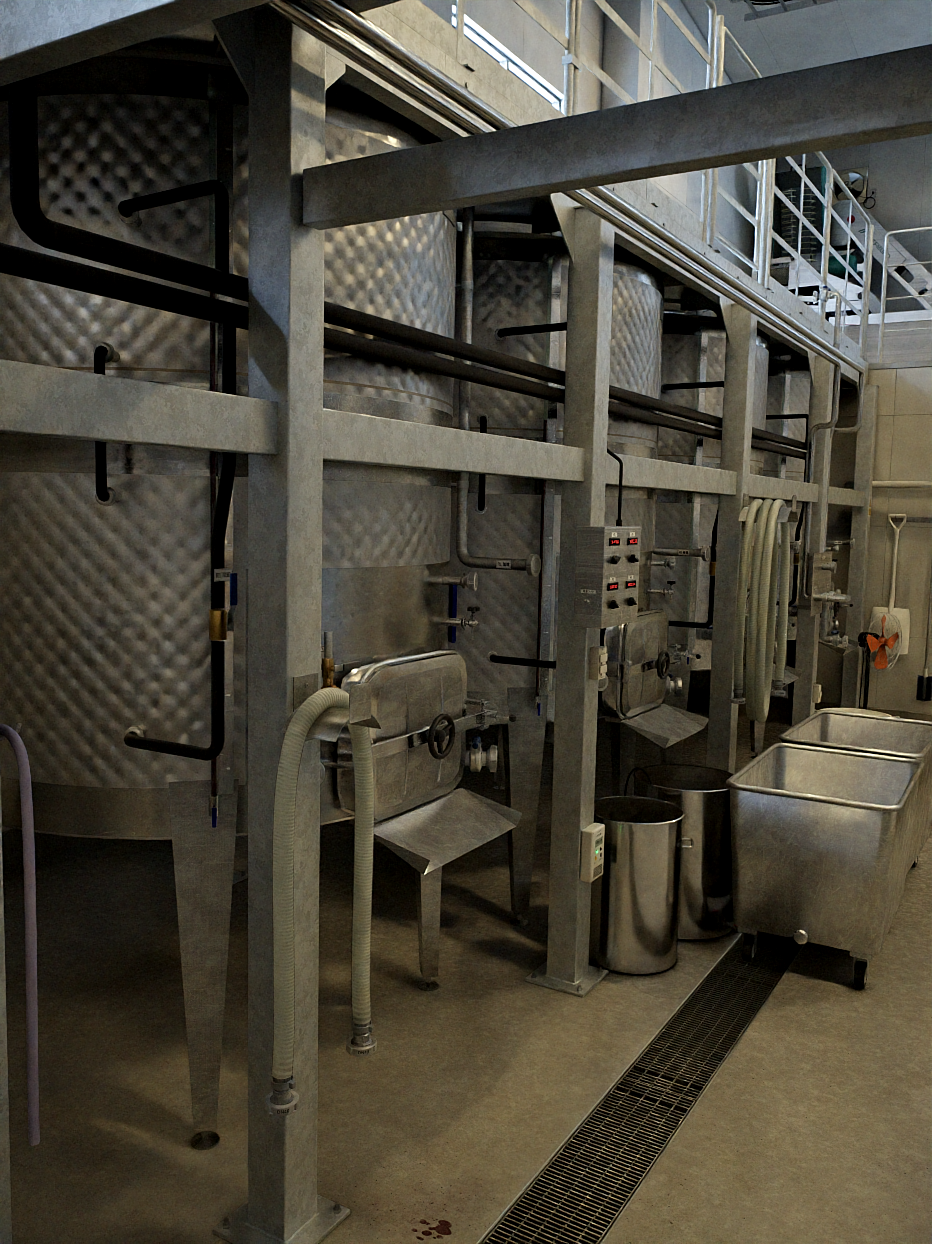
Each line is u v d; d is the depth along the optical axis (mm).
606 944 4185
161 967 4145
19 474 2820
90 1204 2732
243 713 2890
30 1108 1901
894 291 14923
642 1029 3727
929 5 11649
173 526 2790
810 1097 3312
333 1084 3327
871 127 1722
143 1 1361
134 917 4642
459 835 3201
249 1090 2612
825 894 4075
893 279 14918
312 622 2505
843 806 3993
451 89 2538
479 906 4859
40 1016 3728
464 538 3832
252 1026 2589
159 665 2823
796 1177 2907
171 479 2777
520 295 4352
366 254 2959
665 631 5054
